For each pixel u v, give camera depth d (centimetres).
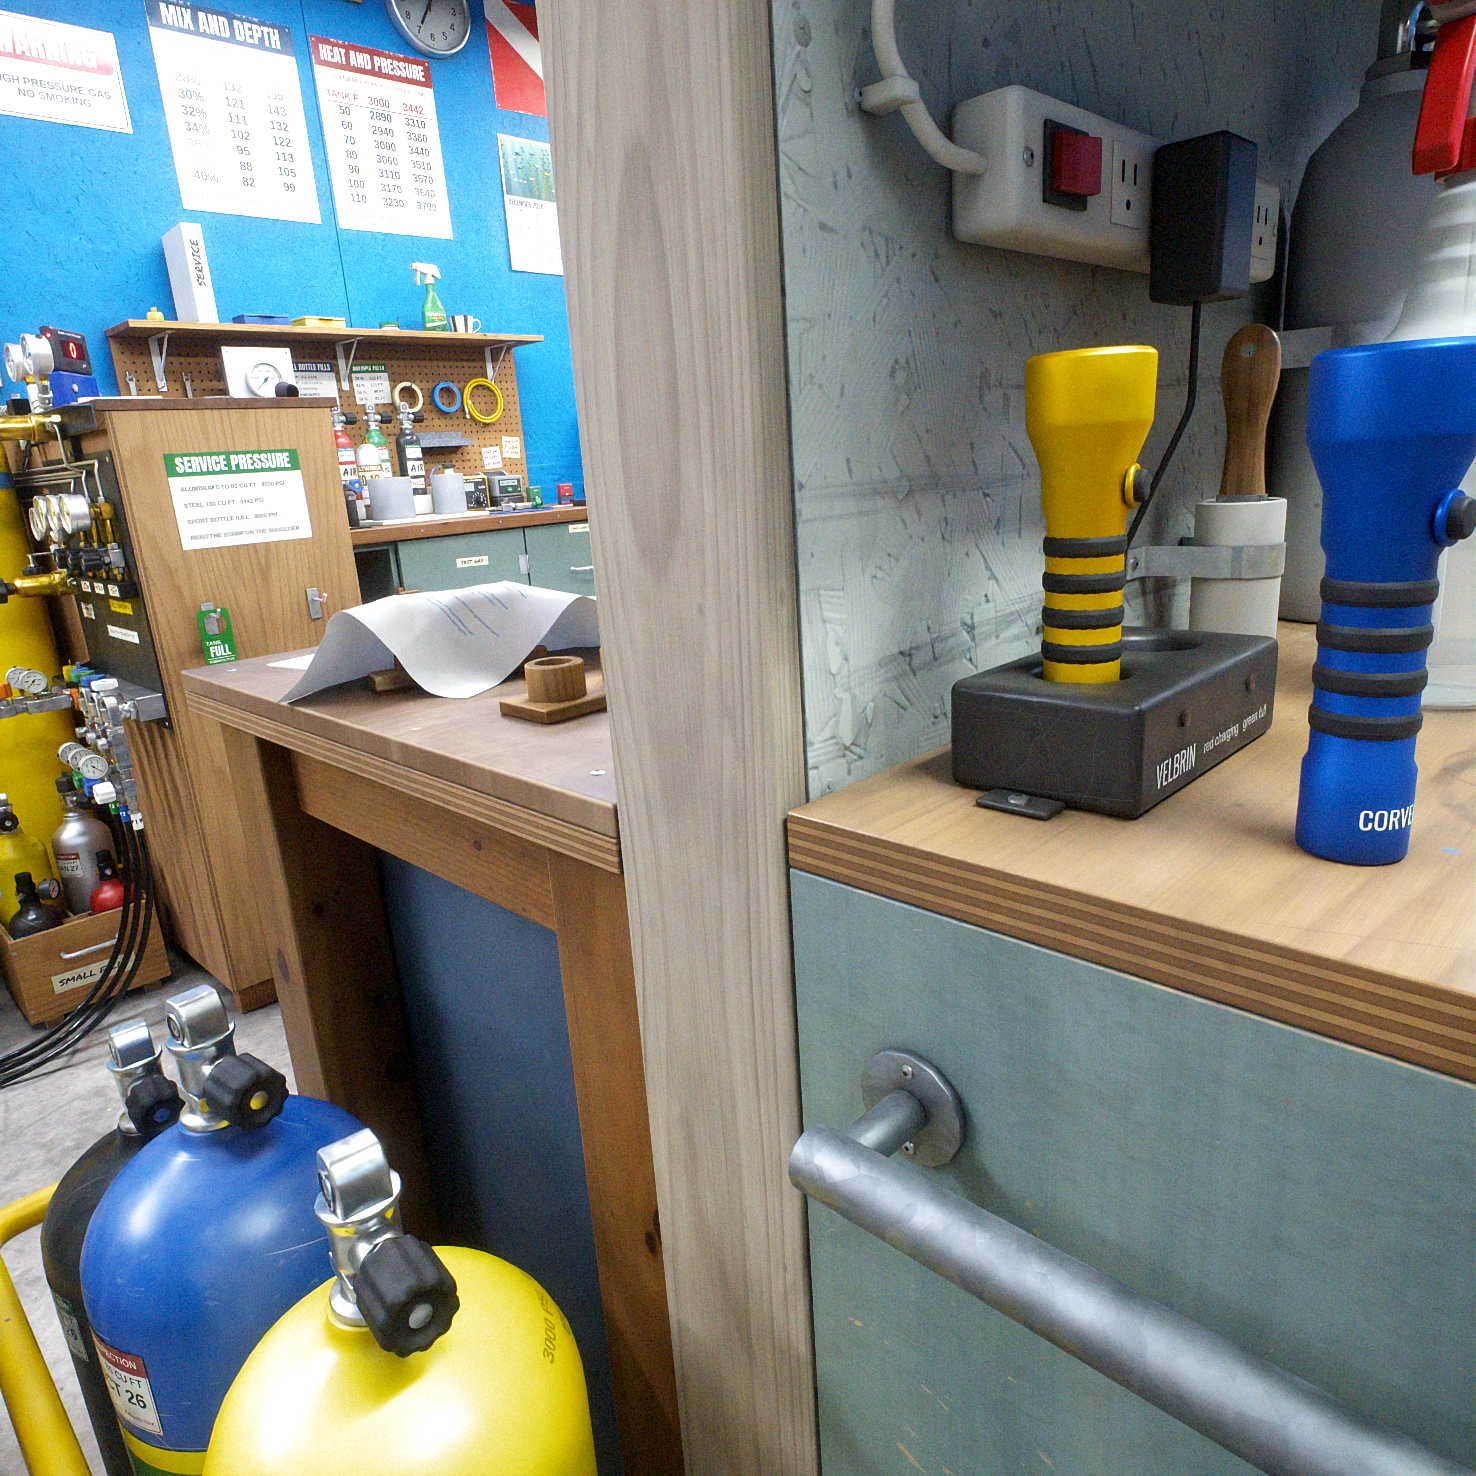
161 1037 200.1
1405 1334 28.4
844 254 39.1
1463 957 26.9
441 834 72.6
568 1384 50.4
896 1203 33.4
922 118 38.4
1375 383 28.6
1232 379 58.2
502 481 354.8
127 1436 61.6
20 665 216.6
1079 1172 35.0
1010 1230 31.6
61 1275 76.0
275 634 198.8
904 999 39.0
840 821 39.6
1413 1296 28.0
